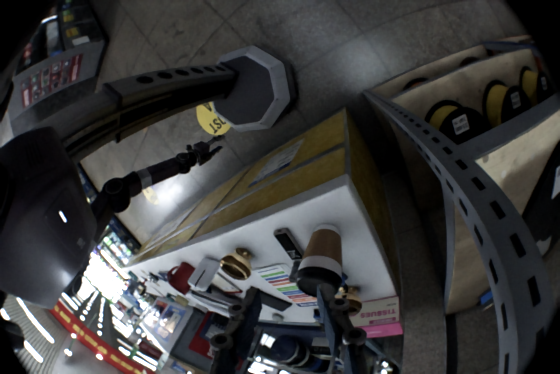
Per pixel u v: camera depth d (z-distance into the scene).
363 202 0.308
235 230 0.390
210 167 1.592
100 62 1.149
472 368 0.120
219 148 0.939
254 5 0.727
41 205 0.108
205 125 1.353
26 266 0.075
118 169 2.225
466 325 0.233
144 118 0.470
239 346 0.099
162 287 1.209
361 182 0.360
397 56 0.691
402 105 0.453
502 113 0.212
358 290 0.390
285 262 0.402
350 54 0.788
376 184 0.619
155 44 0.995
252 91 0.856
